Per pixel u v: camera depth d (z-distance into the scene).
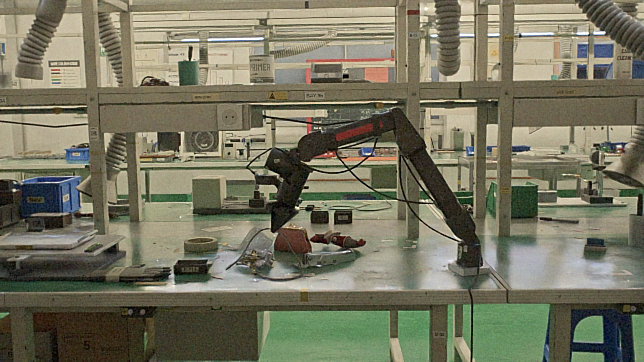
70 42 8.421
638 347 3.288
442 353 1.596
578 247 1.962
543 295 1.516
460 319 2.996
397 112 1.611
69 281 1.653
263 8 2.447
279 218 1.705
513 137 8.411
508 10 2.053
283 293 1.533
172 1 8.325
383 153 6.176
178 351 2.631
